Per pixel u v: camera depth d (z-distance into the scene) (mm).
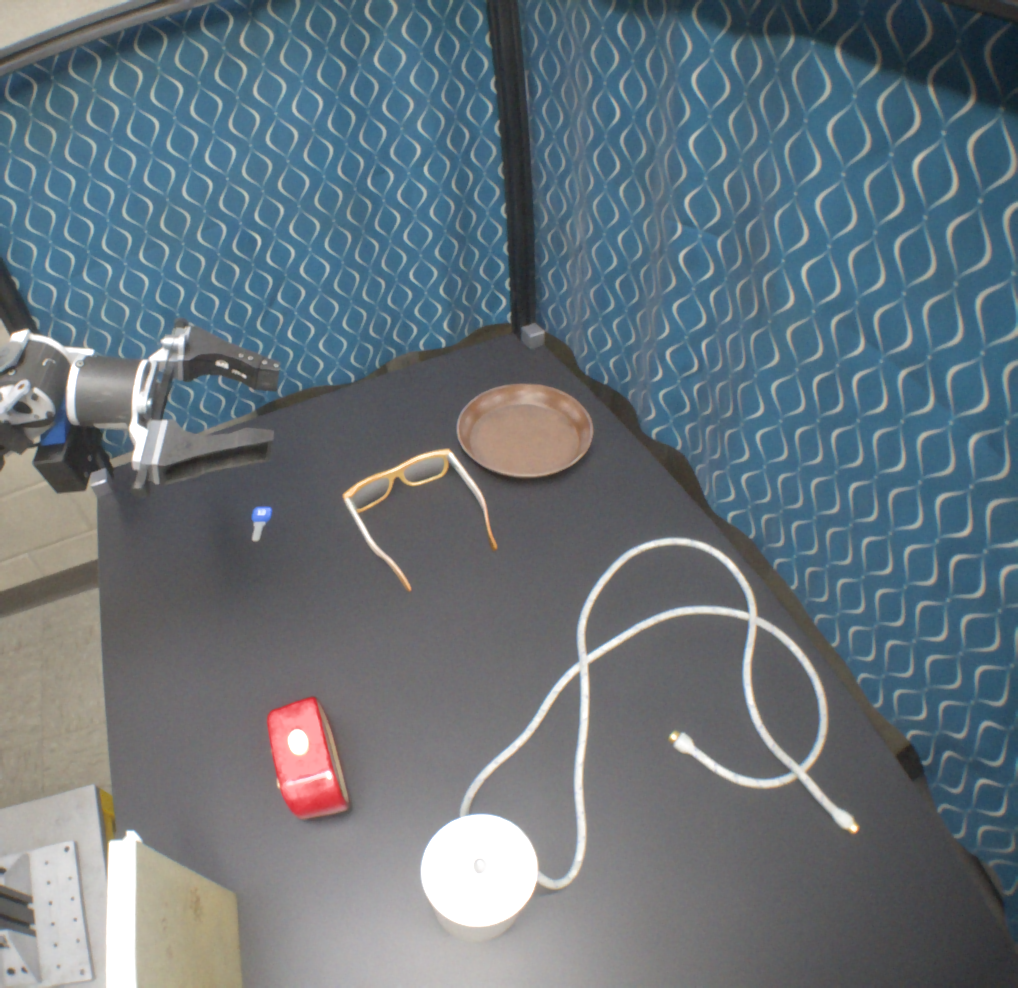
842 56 309
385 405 936
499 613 652
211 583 766
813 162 380
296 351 957
